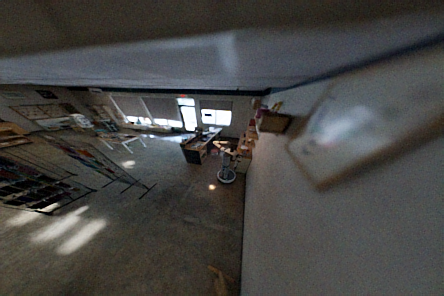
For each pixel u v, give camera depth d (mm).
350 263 293
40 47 399
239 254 1401
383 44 268
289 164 743
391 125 269
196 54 373
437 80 218
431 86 223
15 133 3983
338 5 194
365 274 260
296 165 658
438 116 204
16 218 1703
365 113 334
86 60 492
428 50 248
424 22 189
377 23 195
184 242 1497
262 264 778
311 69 495
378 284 237
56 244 1429
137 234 1564
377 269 244
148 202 2038
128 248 1418
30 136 4802
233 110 4365
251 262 993
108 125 4141
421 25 196
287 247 559
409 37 237
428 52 235
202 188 2398
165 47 330
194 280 1189
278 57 372
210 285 1162
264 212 976
